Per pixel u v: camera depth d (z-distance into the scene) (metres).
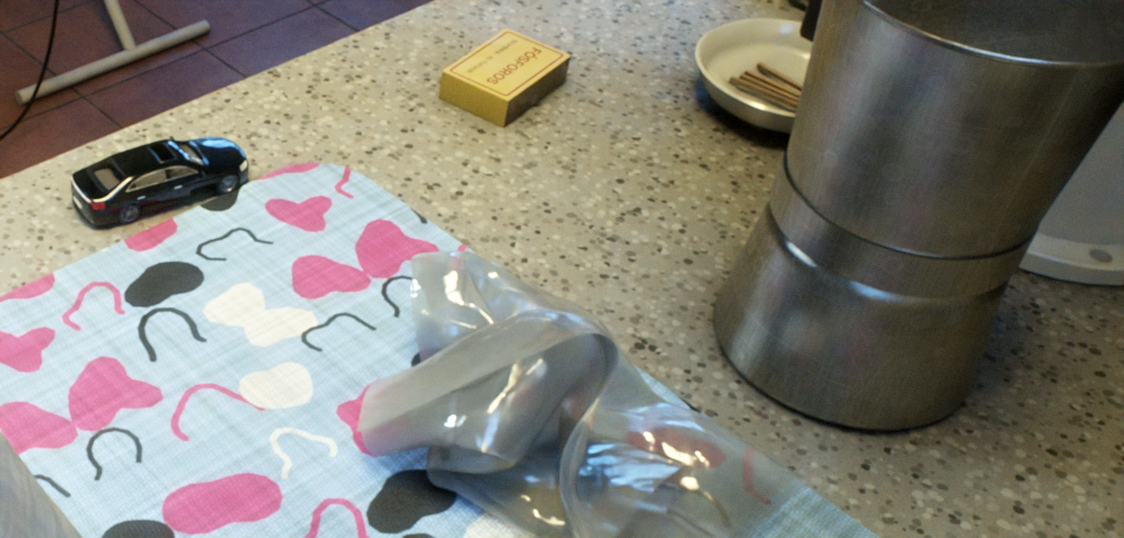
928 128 0.443
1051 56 0.415
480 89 0.670
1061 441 0.522
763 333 0.529
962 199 0.455
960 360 0.508
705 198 0.632
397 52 0.723
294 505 0.495
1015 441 0.522
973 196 0.454
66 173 0.643
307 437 0.519
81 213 0.621
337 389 0.538
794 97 0.678
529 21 0.748
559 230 0.614
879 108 0.451
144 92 2.291
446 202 0.629
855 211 0.478
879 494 0.503
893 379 0.508
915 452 0.518
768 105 0.682
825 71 0.470
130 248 0.600
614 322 0.570
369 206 0.623
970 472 0.511
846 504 0.499
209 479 0.503
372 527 0.487
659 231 0.614
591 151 0.659
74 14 2.475
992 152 0.440
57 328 0.562
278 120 0.676
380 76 0.706
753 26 0.706
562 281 0.589
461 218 0.620
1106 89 0.425
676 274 0.593
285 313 0.570
